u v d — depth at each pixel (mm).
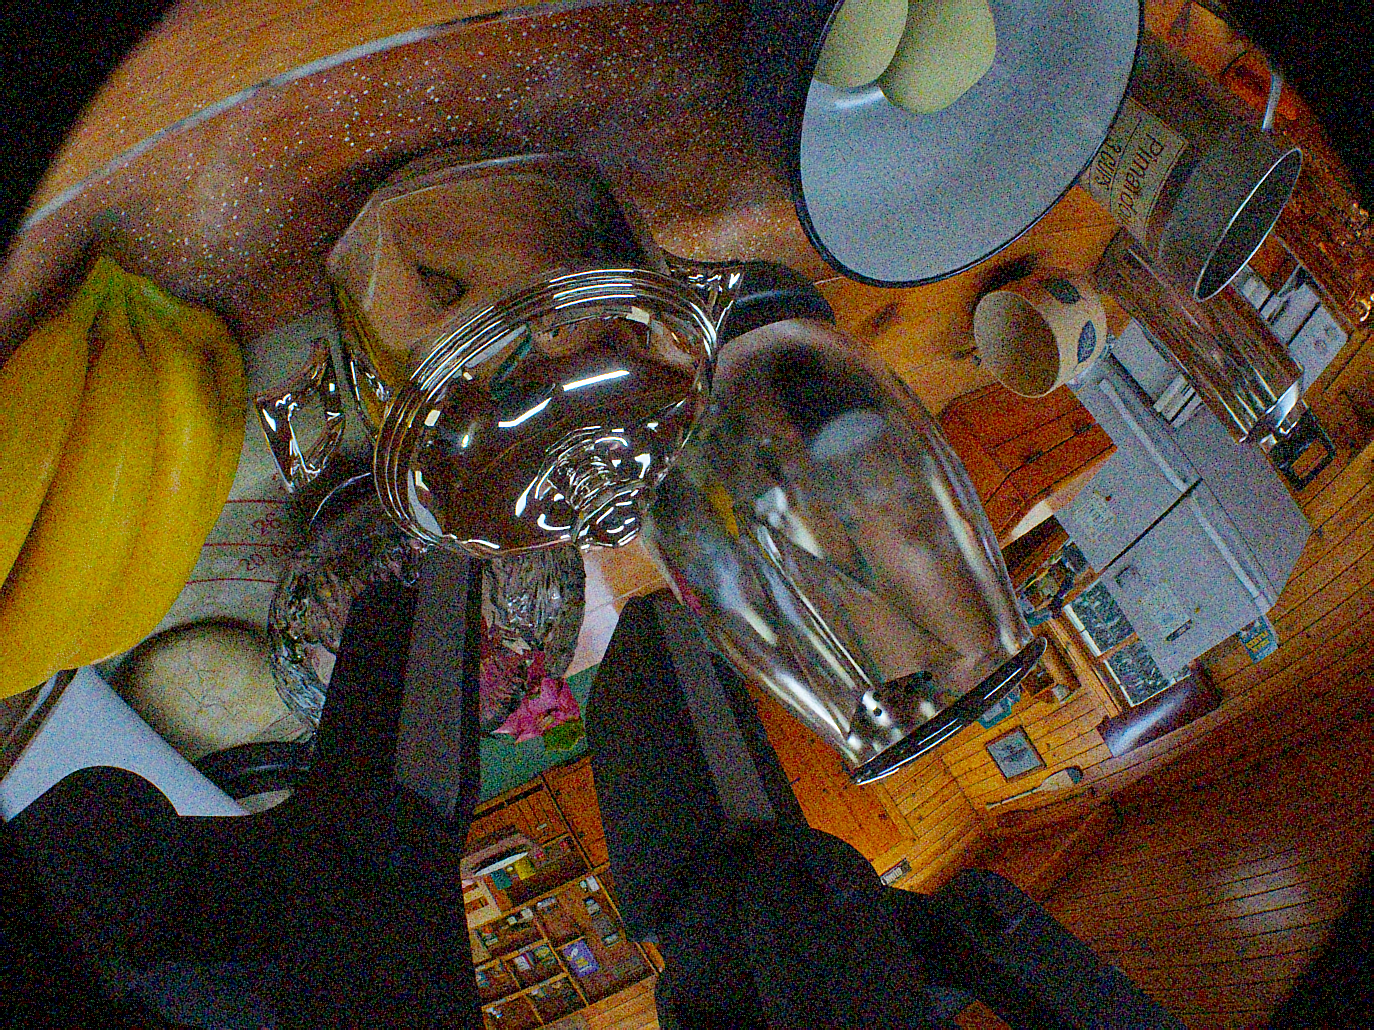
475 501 153
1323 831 1560
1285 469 454
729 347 288
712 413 277
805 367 275
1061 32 192
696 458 278
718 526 273
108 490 118
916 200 260
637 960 4797
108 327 120
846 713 256
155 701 261
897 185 259
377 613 65
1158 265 469
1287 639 2393
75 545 114
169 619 268
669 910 60
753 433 268
